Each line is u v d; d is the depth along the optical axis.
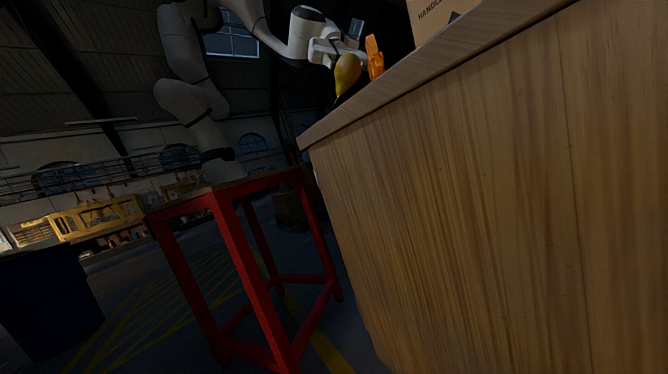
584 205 0.157
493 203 0.207
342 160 0.397
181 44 0.587
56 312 1.196
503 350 0.255
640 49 0.118
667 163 0.123
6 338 1.704
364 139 0.327
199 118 0.612
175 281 1.789
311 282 0.916
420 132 0.245
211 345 0.708
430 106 0.225
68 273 1.276
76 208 4.635
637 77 0.121
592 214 0.155
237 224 0.475
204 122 0.625
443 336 0.335
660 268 0.138
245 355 0.610
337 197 0.463
